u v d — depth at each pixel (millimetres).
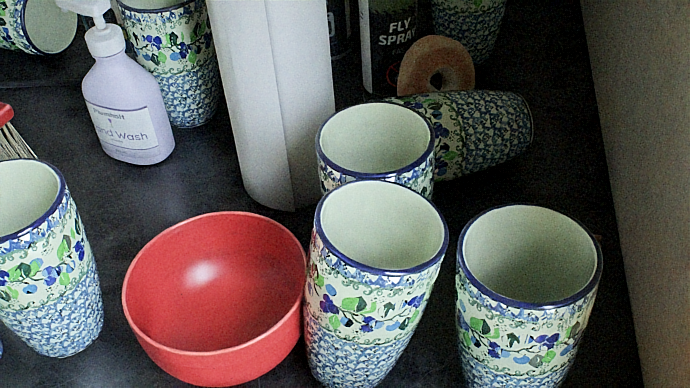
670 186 499
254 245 592
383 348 484
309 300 485
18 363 579
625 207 626
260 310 581
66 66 875
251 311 582
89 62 878
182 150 752
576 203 667
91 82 690
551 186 684
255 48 564
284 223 670
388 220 510
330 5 806
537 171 699
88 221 687
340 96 801
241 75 588
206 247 593
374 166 593
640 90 594
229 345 561
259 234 584
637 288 572
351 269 436
